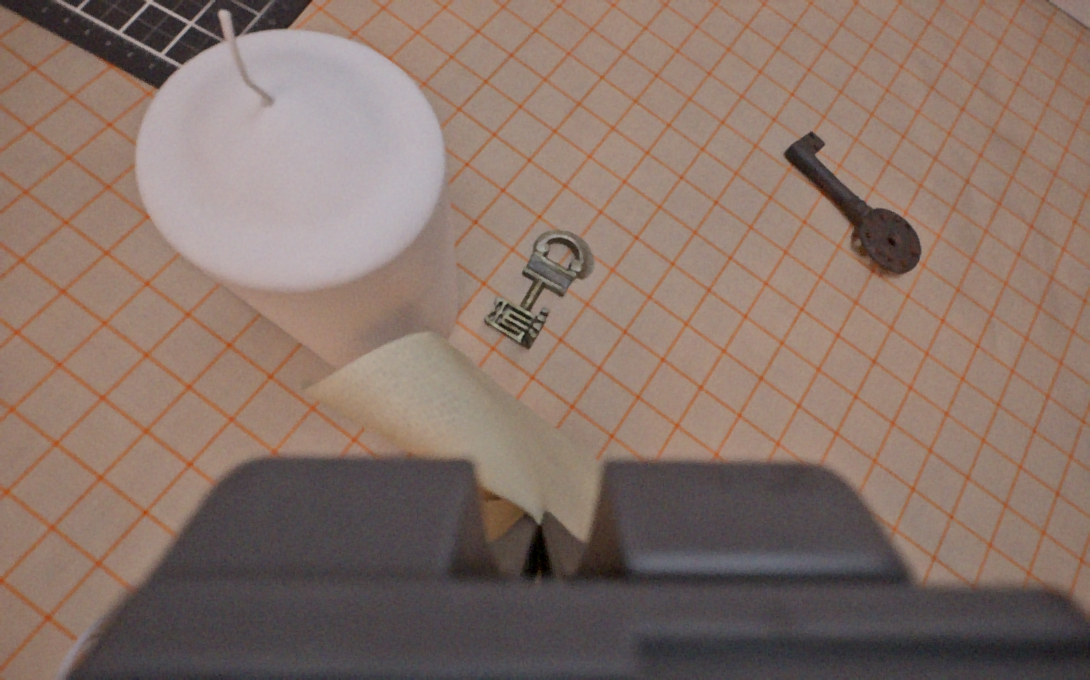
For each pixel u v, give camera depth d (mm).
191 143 126
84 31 274
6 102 261
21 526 219
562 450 212
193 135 126
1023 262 329
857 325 301
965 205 333
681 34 334
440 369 138
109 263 250
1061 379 312
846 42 353
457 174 287
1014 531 283
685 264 294
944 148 342
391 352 131
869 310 304
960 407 297
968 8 378
